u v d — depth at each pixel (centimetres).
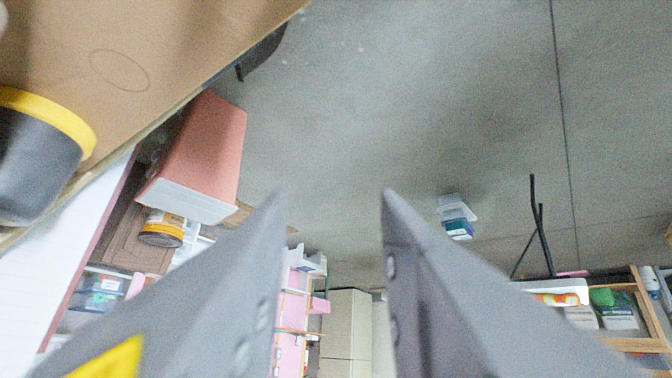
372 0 110.2
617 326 359.1
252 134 181.5
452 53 127.1
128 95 42.3
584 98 143.9
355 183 225.1
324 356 513.5
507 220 266.3
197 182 129.5
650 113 149.8
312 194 244.1
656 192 212.8
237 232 7.3
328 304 417.8
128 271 219.2
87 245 69.2
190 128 136.2
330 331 526.8
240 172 220.6
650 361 323.2
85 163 59.0
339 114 162.6
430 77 138.3
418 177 213.0
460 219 216.3
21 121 41.6
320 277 393.3
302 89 148.8
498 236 299.5
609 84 136.2
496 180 210.8
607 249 313.7
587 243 302.5
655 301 365.0
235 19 31.8
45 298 61.4
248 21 31.9
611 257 334.1
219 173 139.0
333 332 522.6
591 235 284.6
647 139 166.2
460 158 190.9
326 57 132.2
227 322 5.4
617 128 160.1
